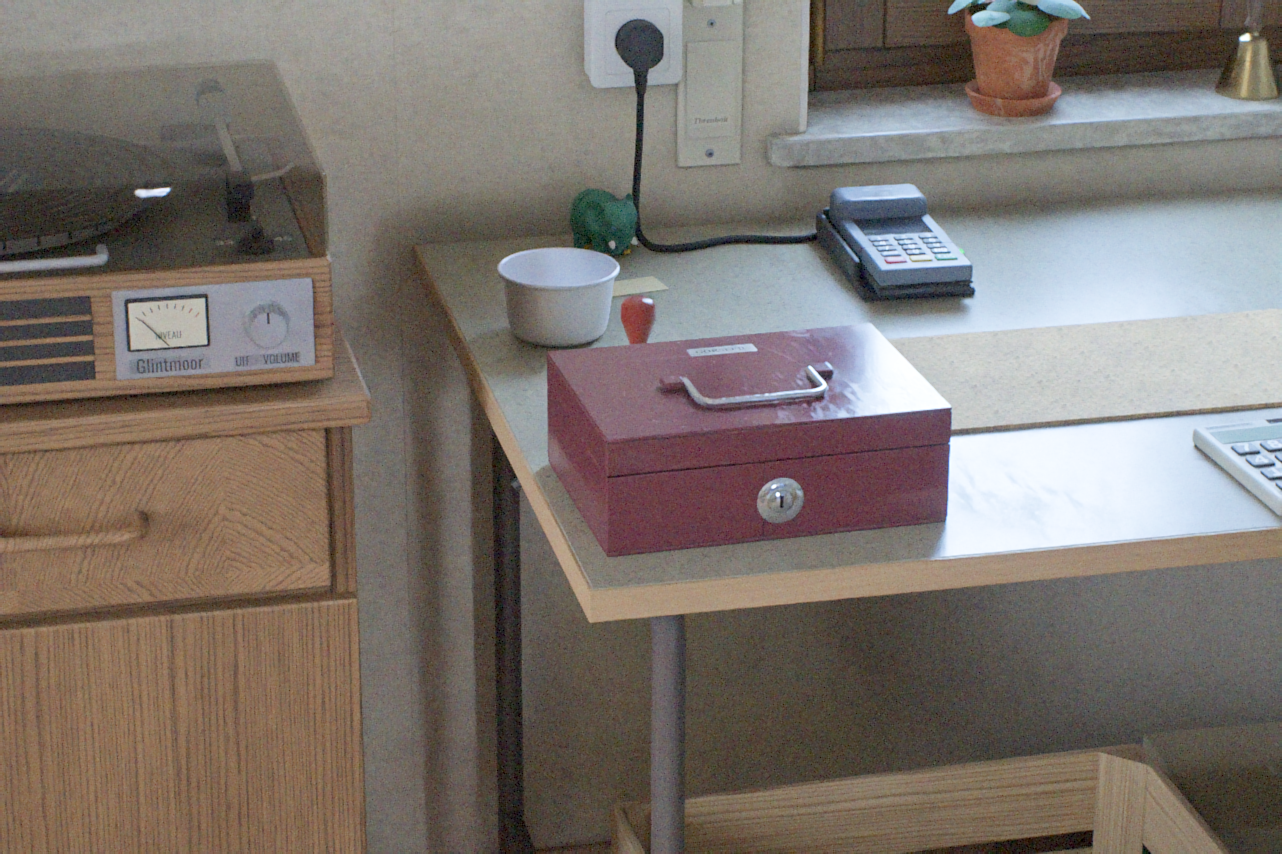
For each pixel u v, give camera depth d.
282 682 2.480
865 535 2.226
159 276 2.340
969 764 2.868
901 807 2.862
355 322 2.861
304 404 2.387
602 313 2.578
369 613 2.970
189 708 2.471
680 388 2.243
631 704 3.067
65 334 2.338
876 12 2.981
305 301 2.371
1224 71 3.015
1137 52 3.079
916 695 3.135
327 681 2.489
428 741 3.033
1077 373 2.516
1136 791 2.884
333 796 2.527
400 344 2.878
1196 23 3.059
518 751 2.957
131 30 2.718
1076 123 2.928
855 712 3.127
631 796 3.105
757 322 2.636
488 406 2.490
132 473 2.389
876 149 2.892
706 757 3.108
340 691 2.494
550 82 2.819
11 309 2.322
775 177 2.900
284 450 2.409
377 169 2.813
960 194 2.948
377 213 2.828
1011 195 2.960
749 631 3.067
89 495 2.387
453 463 2.933
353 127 2.794
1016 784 2.883
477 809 3.072
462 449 2.930
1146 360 2.544
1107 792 2.900
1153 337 2.594
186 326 2.353
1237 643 3.197
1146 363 2.538
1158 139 2.952
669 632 2.221
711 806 2.814
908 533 2.230
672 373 2.276
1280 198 2.960
